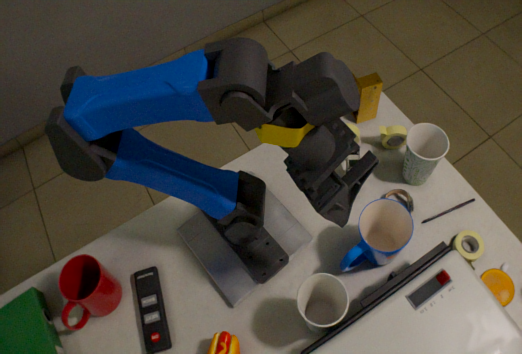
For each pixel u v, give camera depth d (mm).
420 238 783
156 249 815
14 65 1652
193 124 1926
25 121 1870
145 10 1824
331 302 719
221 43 461
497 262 746
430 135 797
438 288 637
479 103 1863
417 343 599
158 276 776
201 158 1829
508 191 1632
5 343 701
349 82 468
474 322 606
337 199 537
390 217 742
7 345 699
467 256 738
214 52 459
